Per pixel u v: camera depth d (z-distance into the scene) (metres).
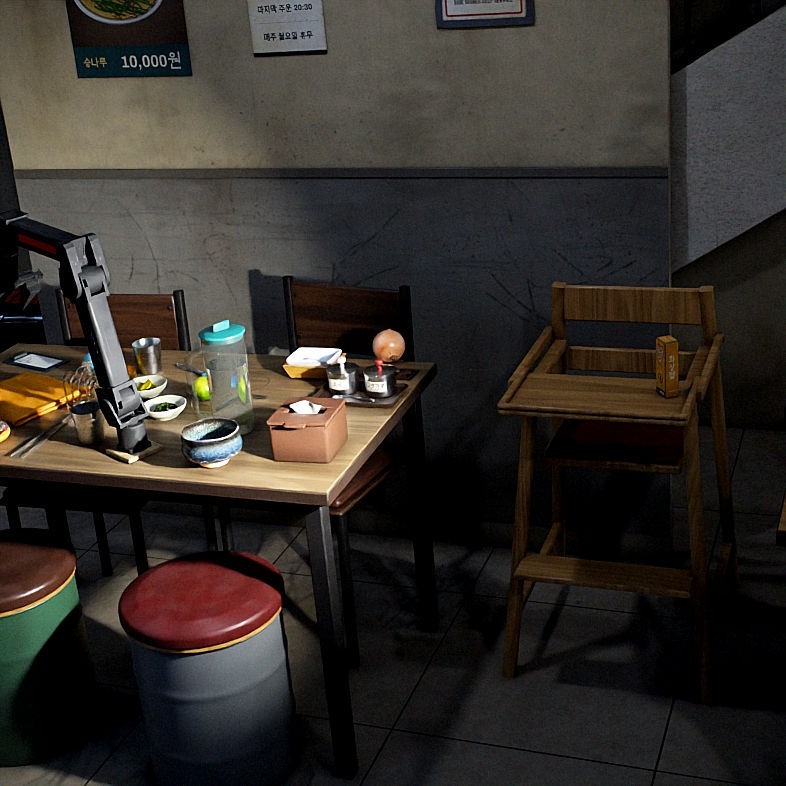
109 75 3.531
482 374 3.483
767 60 2.975
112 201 3.681
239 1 3.322
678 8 3.857
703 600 2.873
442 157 3.292
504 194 3.269
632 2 2.988
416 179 3.336
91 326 2.634
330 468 2.578
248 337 3.697
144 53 3.469
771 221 3.999
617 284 3.256
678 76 3.056
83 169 3.674
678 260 3.225
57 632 2.882
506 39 3.122
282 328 3.646
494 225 3.310
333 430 2.608
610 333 3.312
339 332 3.335
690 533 2.849
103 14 3.467
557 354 3.068
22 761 2.922
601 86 3.086
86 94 3.582
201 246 3.636
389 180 3.363
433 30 3.175
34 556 2.911
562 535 3.474
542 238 3.278
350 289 3.268
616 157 3.138
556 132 3.166
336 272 3.519
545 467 3.524
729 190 3.116
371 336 3.290
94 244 2.624
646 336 3.282
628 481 3.454
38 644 2.849
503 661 3.087
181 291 3.324
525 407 2.716
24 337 4.621
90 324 2.634
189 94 3.472
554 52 3.094
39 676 2.870
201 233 3.620
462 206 3.320
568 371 3.393
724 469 3.201
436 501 3.688
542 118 3.164
